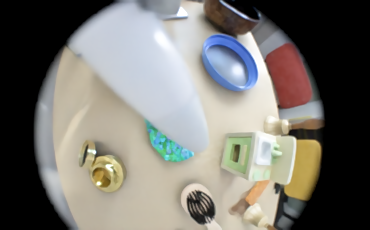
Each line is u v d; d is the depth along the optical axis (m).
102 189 0.141
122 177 0.161
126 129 0.192
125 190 0.186
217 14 0.187
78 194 0.162
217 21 0.207
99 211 0.170
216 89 0.232
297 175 0.393
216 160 0.225
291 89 0.373
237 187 0.235
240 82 0.244
